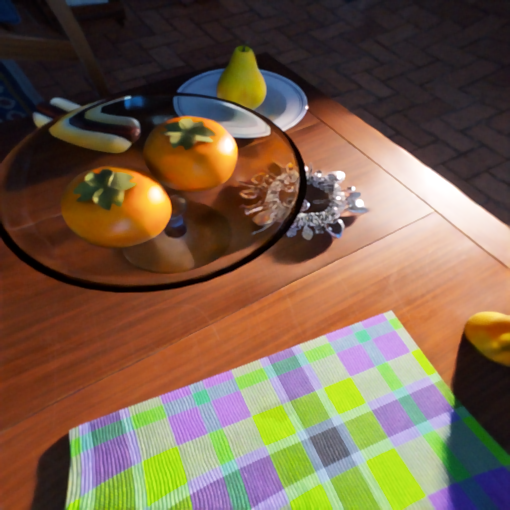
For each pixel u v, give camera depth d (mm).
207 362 309
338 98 1728
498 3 2110
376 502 258
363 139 473
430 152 1533
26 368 302
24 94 1668
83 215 225
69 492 258
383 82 1817
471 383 305
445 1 2174
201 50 1938
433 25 2079
